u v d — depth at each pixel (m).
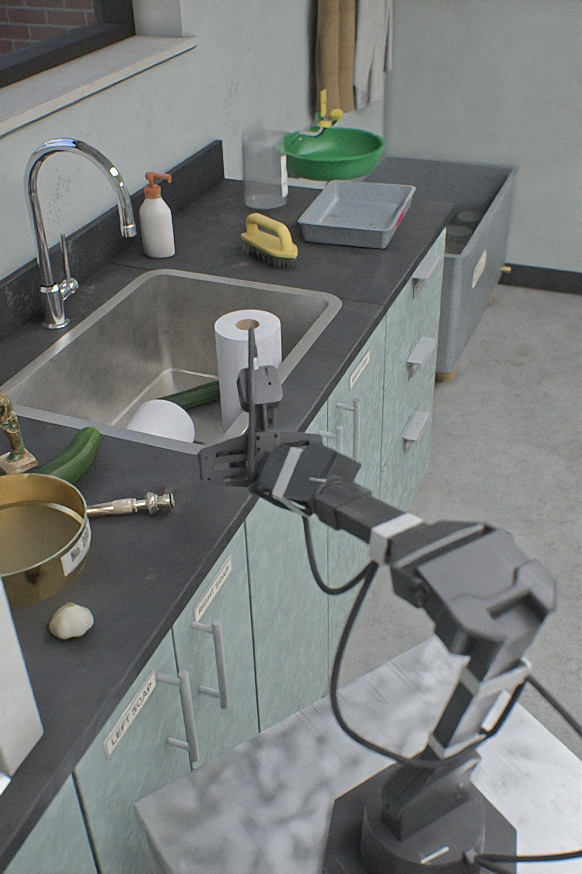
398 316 1.952
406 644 2.233
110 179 1.499
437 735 0.825
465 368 3.321
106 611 1.104
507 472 2.797
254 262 1.948
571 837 1.004
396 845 0.914
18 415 1.472
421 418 2.301
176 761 1.255
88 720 0.971
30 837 0.923
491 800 1.044
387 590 2.389
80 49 1.963
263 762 1.093
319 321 1.713
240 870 0.982
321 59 2.819
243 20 2.375
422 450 2.513
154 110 2.054
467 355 3.399
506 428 2.995
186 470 1.337
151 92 2.028
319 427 1.574
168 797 1.058
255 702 1.538
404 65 3.560
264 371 1.054
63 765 0.928
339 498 0.869
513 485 2.743
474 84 3.499
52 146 1.508
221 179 2.387
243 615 1.396
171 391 1.965
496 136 3.573
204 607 1.235
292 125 2.820
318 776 1.075
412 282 2.012
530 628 0.701
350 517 0.836
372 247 1.987
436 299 2.291
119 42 2.082
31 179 1.564
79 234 1.841
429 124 3.647
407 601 0.728
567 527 2.578
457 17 3.394
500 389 3.195
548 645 2.219
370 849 0.942
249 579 1.394
